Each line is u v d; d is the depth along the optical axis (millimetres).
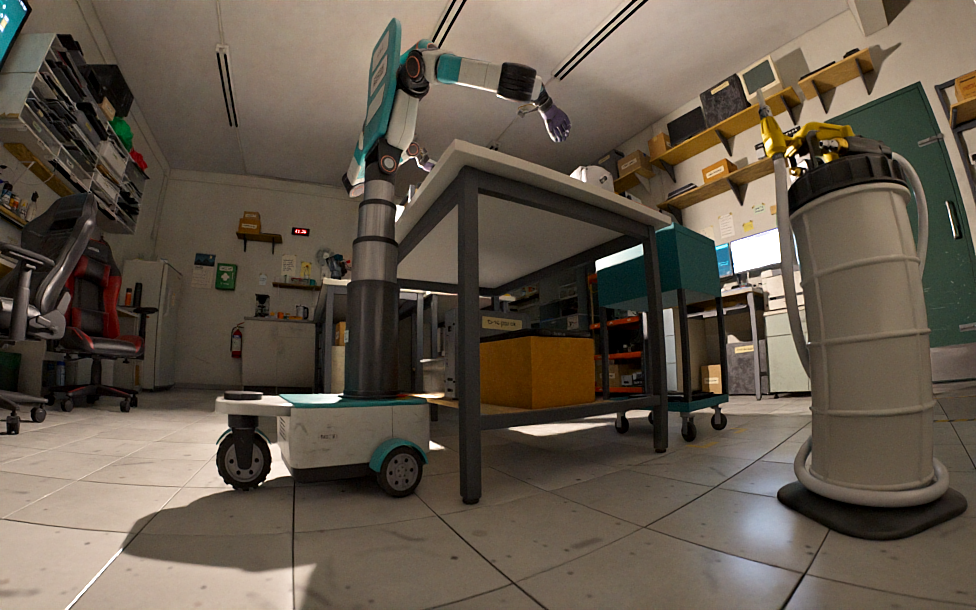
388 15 2465
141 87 2557
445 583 449
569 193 1033
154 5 1803
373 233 1013
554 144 4382
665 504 682
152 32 2028
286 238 4844
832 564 324
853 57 1649
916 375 366
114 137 2061
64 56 1204
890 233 406
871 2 1377
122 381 2671
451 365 1410
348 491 834
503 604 397
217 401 698
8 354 1149
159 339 3115
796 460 580
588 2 2347
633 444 1311
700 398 1352
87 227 1134
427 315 3159
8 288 871
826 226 498
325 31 2531
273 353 4157
